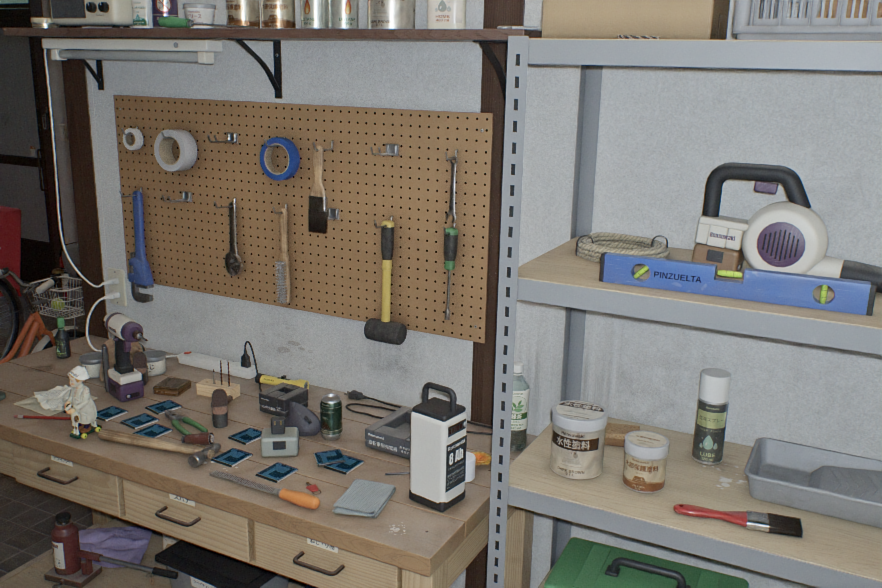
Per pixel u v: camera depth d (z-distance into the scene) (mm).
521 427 2021
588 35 1540
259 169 2331
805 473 1762
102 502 2059
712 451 1788
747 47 1316
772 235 1554
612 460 1810
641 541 2074
